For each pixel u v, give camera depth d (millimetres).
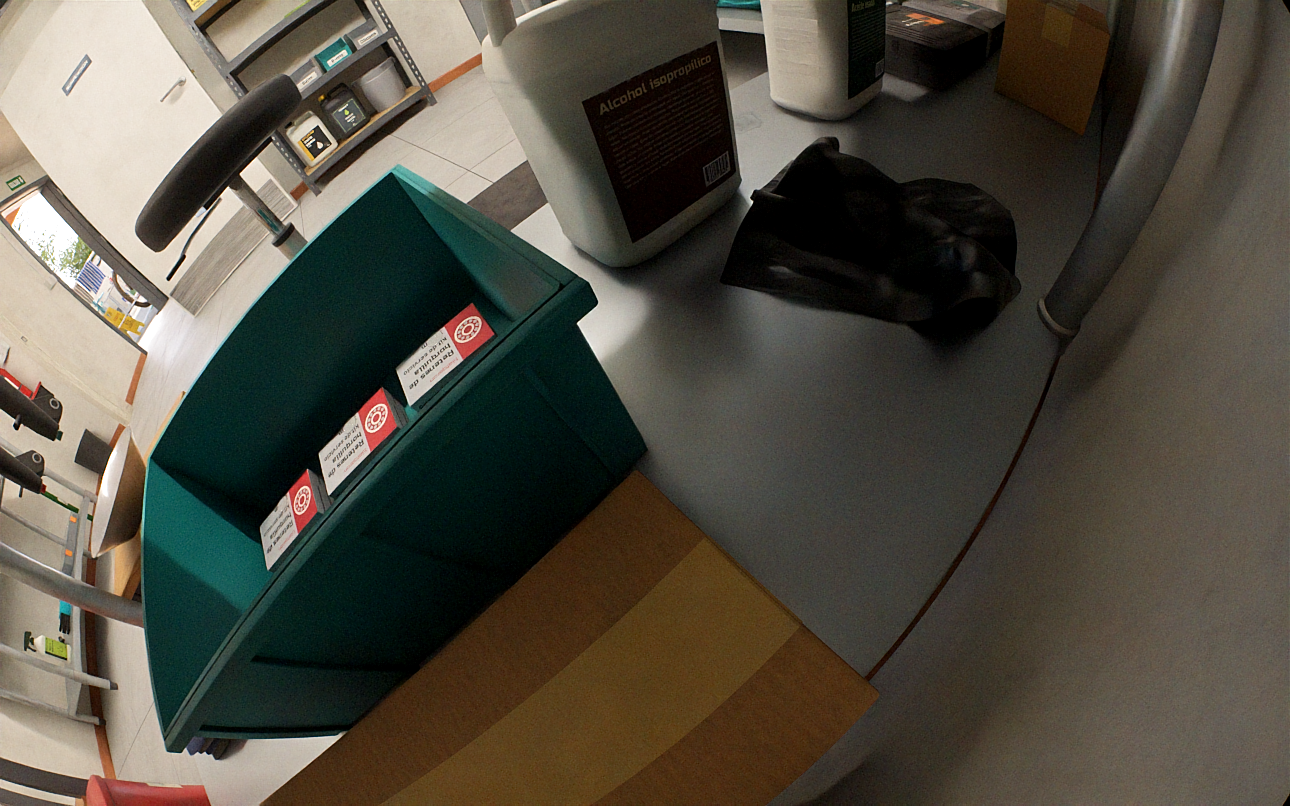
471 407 157
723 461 291
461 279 424
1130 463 129
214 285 1619
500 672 146
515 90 254
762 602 137
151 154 945
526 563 278
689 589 146
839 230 357
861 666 204
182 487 273
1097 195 464
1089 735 56
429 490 176
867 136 430
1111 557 108
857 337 308
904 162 393
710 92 300
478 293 444
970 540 335
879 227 321
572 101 249
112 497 375
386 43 1582
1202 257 90
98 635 747
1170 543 70
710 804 105
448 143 1331
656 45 244
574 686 138
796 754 108
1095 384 229
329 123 1688
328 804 121
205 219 413
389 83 1587
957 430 252
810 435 283
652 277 390
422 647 250
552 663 144
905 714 197
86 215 794
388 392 379
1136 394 150
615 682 135
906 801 117
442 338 378
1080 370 282
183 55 825
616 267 409
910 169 385
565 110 252
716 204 395
